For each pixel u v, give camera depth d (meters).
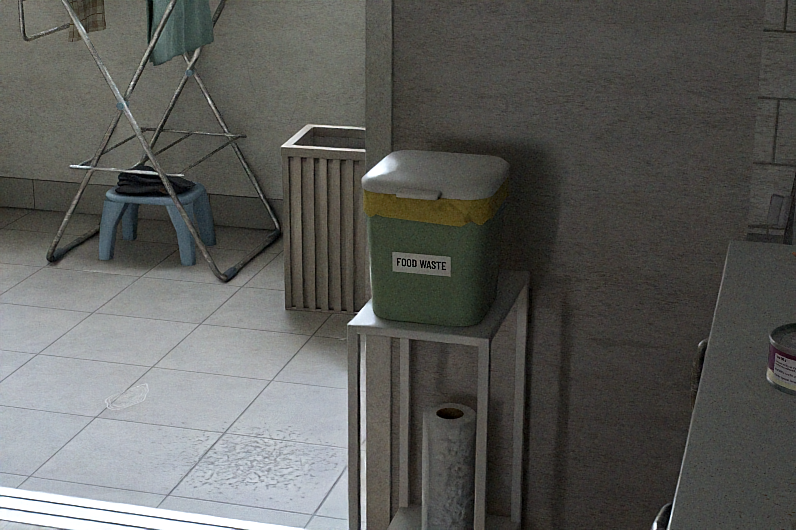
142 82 4.616
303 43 4.441
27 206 4.845
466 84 2.376
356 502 2.275
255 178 4.576
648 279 2.394
